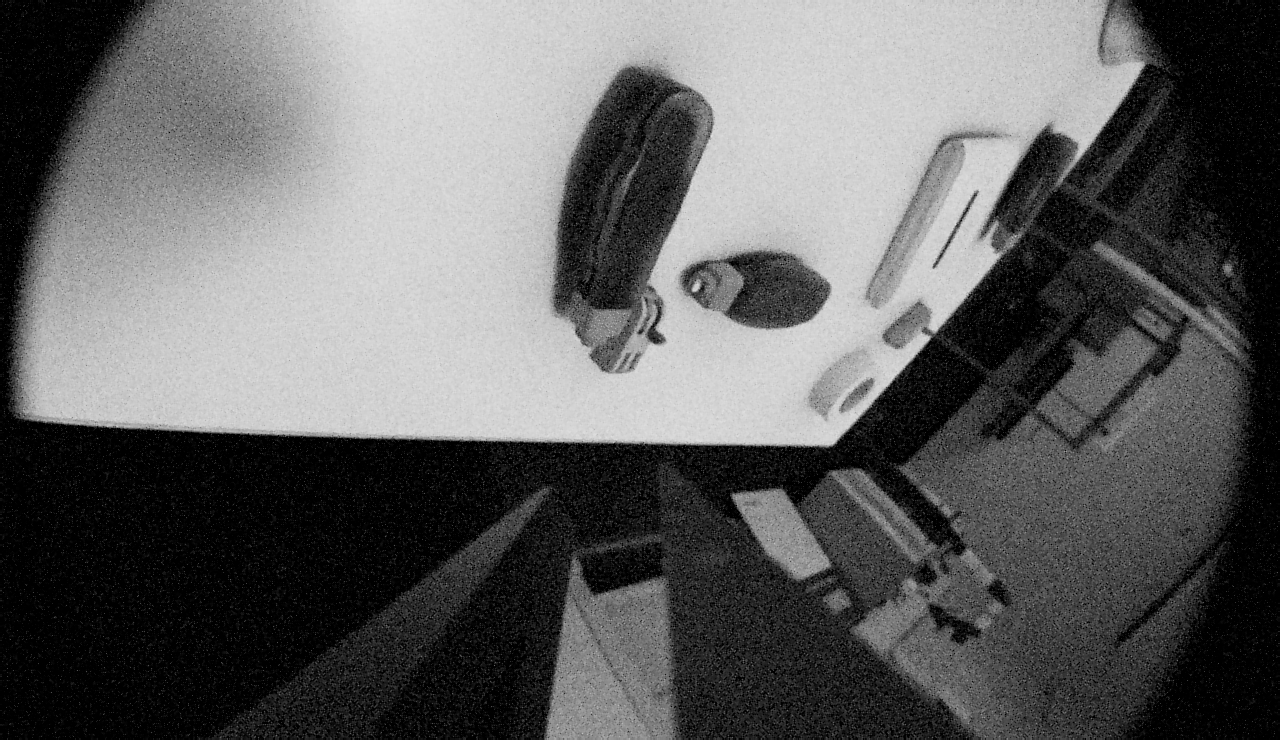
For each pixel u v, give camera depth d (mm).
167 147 102
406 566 199
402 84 122
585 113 153
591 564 2154
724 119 182
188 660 148
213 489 178
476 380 200
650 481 2088
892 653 2563
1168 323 1694
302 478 197
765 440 403
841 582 2822
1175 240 6730
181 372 136
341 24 107
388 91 122
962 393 4202
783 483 3069
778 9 162
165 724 133
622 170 159
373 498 207
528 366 211
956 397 4168
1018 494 3871
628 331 210
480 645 51
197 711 141
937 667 2713
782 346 316
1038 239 2791
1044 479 3765
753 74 175
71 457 154
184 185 109
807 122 204
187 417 145
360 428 185
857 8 178
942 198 272
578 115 152
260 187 119
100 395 126
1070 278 2257
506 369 205
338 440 210
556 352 214
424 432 204
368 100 120
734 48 164
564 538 74
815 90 195
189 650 149
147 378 131
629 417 277
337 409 174
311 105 114
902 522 2982
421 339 175
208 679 148
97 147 93
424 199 145
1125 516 3380
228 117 106
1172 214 5190
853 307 333
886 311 366
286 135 115
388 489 211
